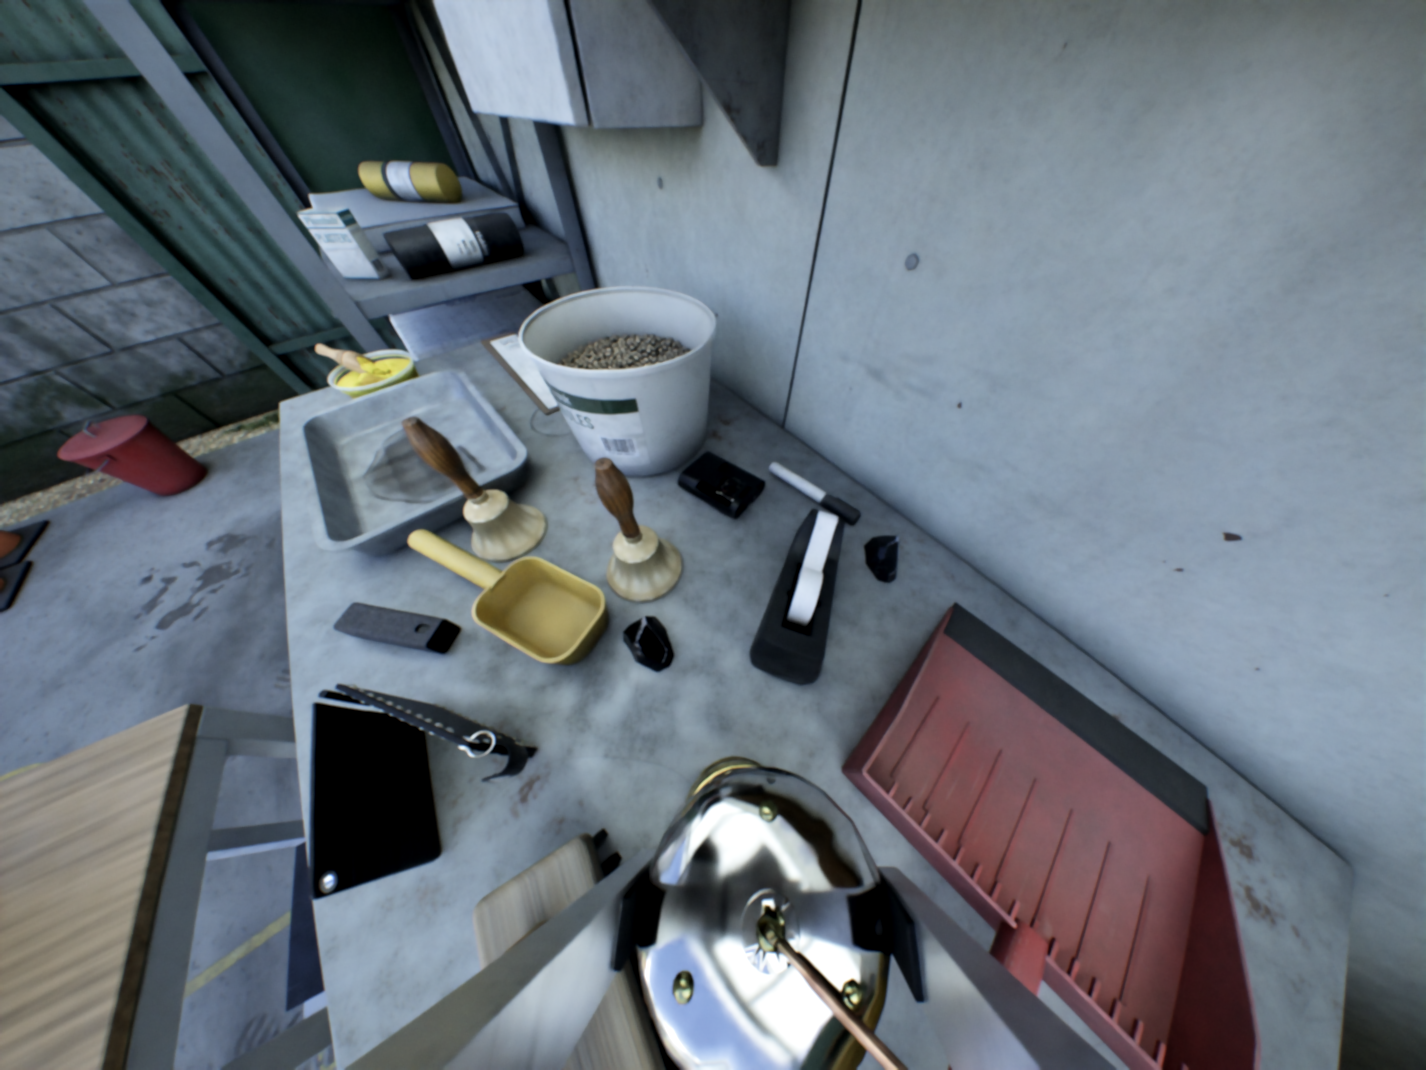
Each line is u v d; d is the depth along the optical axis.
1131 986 0.195
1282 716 0.230
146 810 0.308
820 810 0.099
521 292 1.059
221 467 1.593
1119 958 0.203
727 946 0.079
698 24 0.222
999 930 0.189
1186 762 0.272
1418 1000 0.227
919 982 0.070
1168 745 0.280
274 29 0.692
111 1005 0.235
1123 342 0.209
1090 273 0.204
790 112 0.287
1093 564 0.287
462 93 0.760
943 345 0.294
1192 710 0.278
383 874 0.187
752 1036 0.072
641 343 0.448
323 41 0.741
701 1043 0.072
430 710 0.246
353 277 0.597
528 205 0.832
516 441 0.418
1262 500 0.193
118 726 0.948
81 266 1.226
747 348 0.493
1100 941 0.208
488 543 0.358
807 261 0.351
